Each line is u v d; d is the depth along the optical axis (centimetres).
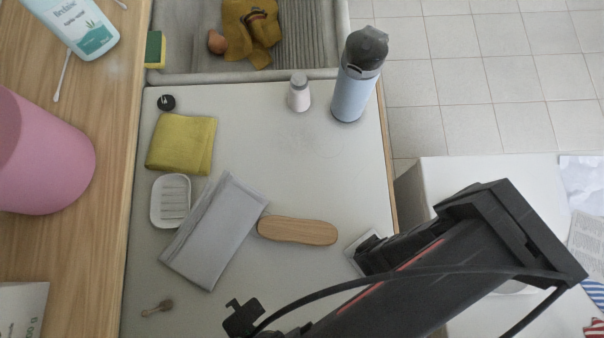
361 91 61.1
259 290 66.5
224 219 64.7
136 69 38.6
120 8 40.9
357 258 55.7
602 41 185.6
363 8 191.4
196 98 78.4
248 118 77.0
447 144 168.0
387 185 72.7
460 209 29.4
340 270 67.6
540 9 191.6
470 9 191.6
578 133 170.0
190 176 73.1
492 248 25.6
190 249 64.0
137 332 64.3
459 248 25.9
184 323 64.7
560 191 74.4
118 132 36.3
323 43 87.6
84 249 32.8
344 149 75.0
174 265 64.3
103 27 36.4
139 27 40.1
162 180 71.5
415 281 26.0
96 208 33.9
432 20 189.2
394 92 176.2
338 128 76.4
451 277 25.7
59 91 37.6
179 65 95.6
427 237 36.9
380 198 71.8
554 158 76.6
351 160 74.2
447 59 182.0
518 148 167.6
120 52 39.1
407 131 170.0
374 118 77.1
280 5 113.2
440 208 33.9
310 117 77.2
